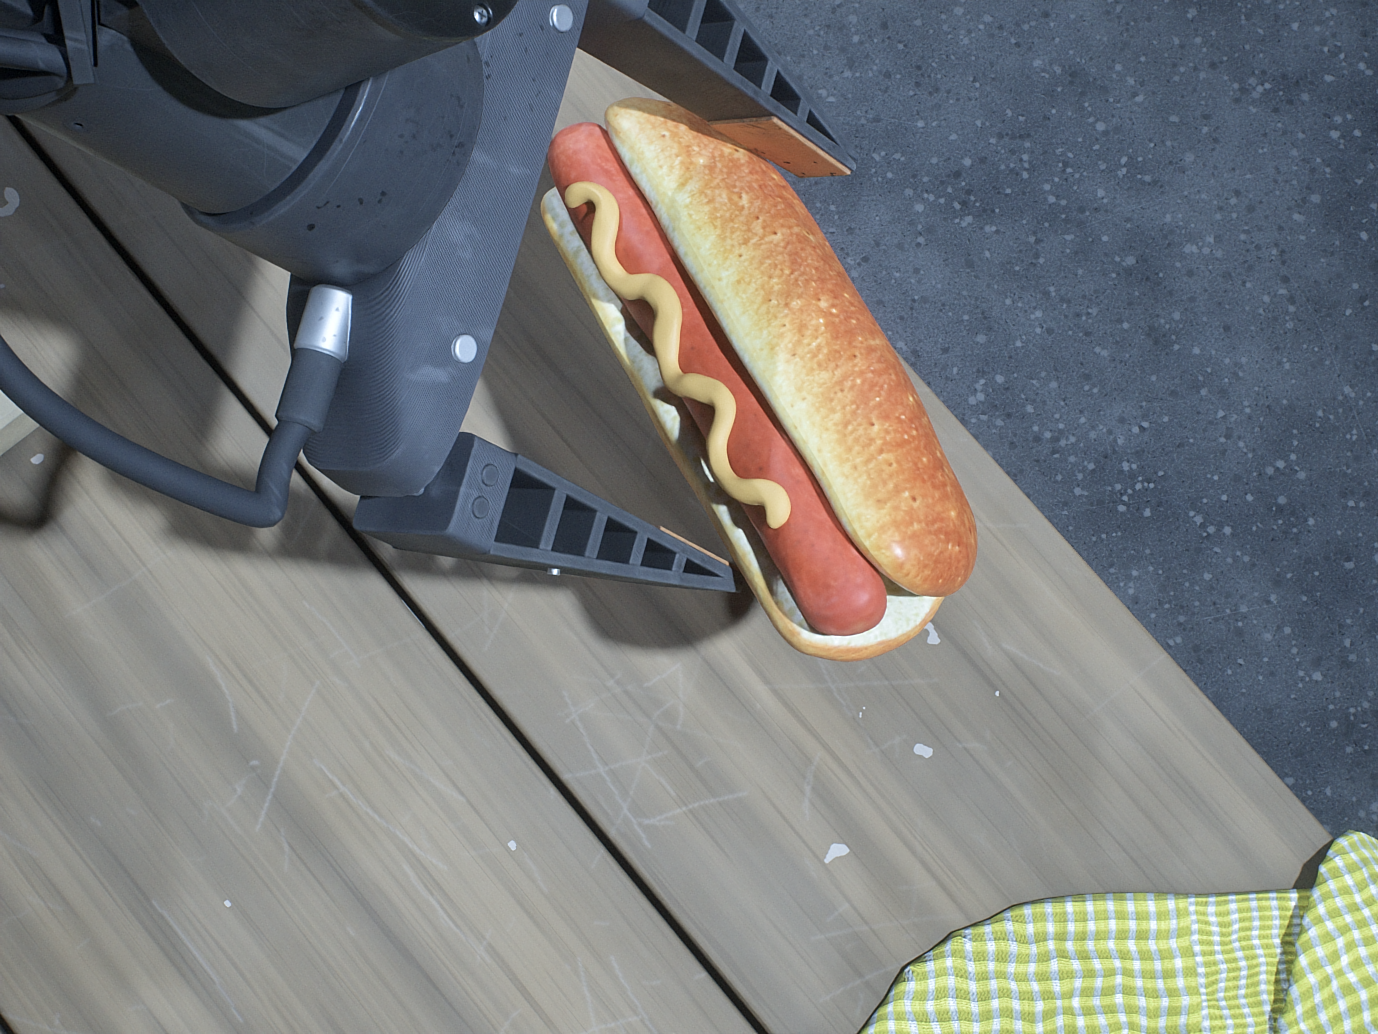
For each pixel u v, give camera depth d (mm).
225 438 828
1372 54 1742
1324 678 1622
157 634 810
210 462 826
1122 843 794
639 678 807
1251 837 794
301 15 550
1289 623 1632
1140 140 1723
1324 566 1642
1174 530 1648
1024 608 814
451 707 804
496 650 809
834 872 791
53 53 559
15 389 616
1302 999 770
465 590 815
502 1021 777
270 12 552
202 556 817
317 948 783
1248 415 1670
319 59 561
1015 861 792
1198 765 800
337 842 792
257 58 564
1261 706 1617
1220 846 793
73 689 805
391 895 788
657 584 712
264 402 831
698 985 781
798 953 784
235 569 816
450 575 816
